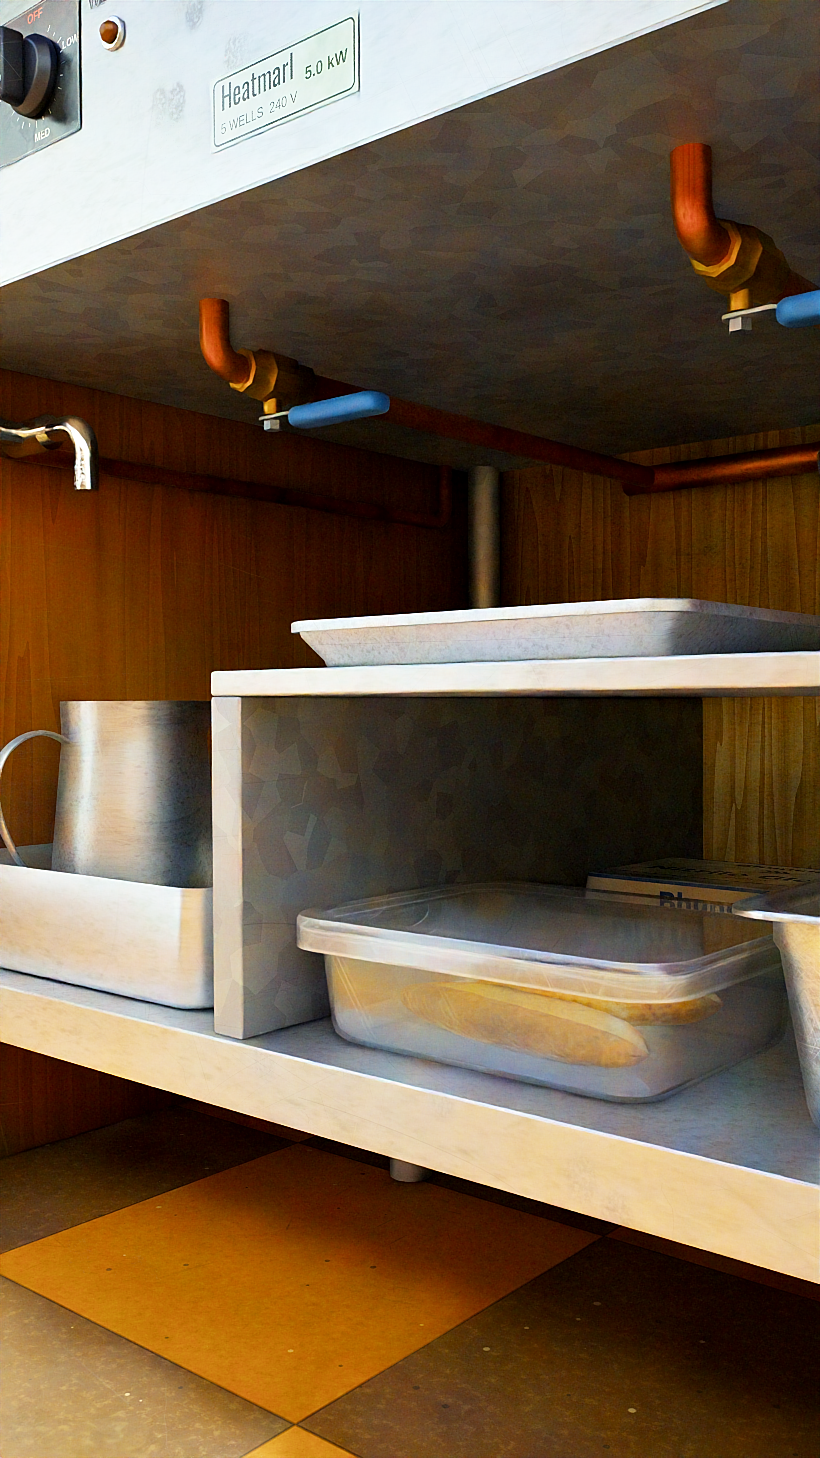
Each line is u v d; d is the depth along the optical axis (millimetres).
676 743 1080
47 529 1087
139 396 1136
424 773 823
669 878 871
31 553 1075
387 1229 911
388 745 796
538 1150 570
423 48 604
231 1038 709
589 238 759
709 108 594
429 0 601
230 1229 913
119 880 806
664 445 1365
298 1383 704
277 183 676
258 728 711
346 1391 696
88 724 905
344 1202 961
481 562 1476
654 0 525
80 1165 1043
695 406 1188
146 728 904
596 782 983
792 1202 493
